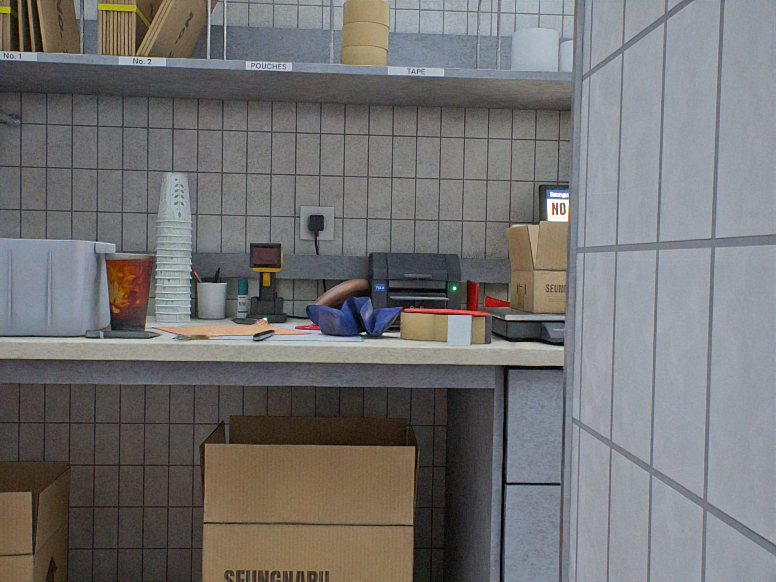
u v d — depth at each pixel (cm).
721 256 35.2
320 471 174.7
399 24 226.9
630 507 45.2
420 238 229.1
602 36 51.5
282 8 224.9
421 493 231.5
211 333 169.5
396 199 228.4
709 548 35.9
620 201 47.6
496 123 229.3
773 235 31.2
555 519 160.0
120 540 227.0
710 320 36.1
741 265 33.5
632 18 46.4
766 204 31.7
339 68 190.7
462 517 195.7
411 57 226.2
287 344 153.6
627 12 47.2
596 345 51.4
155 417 226.5
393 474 175.2
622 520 46.4
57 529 193.4
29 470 200.3
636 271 44.9
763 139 32.0
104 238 224.2
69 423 225.2
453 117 228.6
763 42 32.2
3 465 199.8
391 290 203.0
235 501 174.9
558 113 230.2
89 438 225.7
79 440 225.5
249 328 184.2
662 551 40.9
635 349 44.9
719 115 35.7
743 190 33.5
